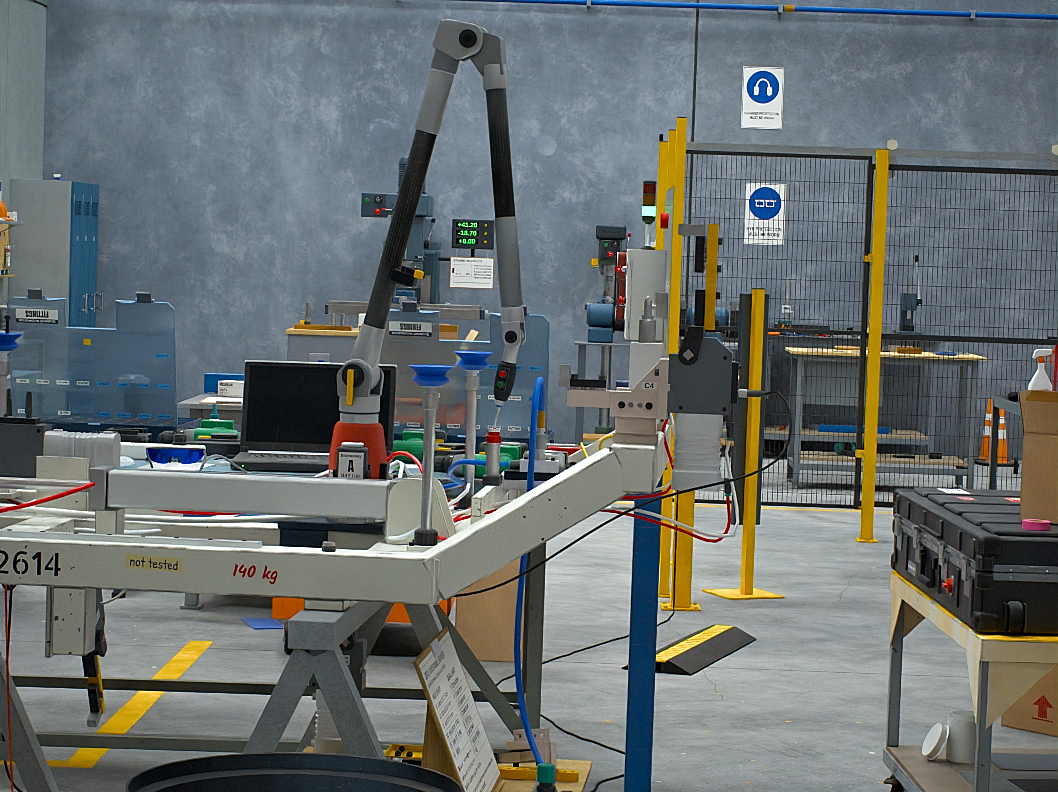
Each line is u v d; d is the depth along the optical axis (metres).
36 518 4.732
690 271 18.583
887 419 18.609
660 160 12.799
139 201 18.659
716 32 18.477
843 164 18.509
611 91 18.522
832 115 18.490
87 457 4.763
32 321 6.950
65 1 18.587
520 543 4.351
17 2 17.657
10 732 5.298
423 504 4.433
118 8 18.580
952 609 5.837
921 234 18.523
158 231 18.668
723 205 18.549
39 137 18.508
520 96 18.541
